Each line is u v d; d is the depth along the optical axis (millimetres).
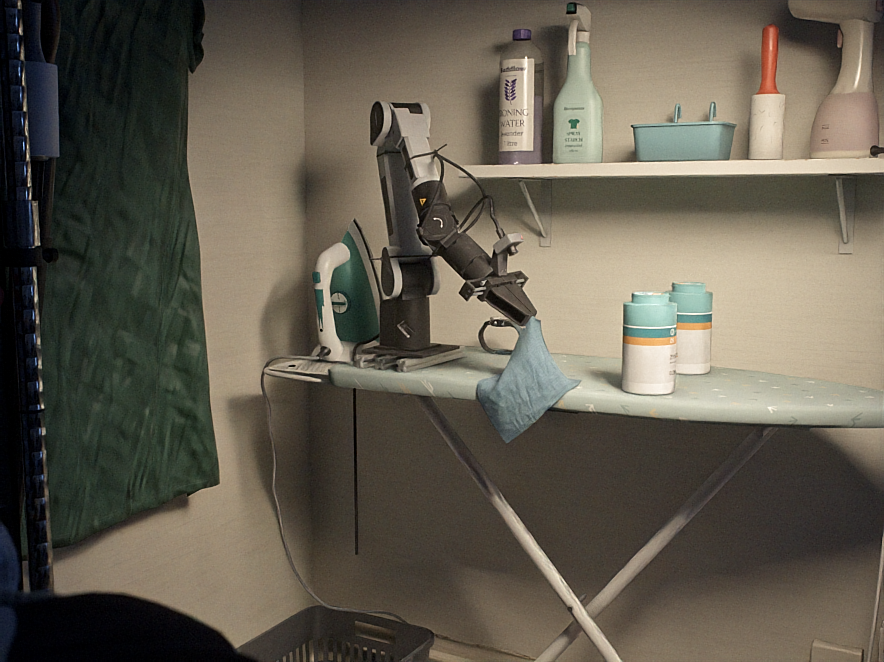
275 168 2125
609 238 1892
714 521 1857
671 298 1693
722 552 1856
